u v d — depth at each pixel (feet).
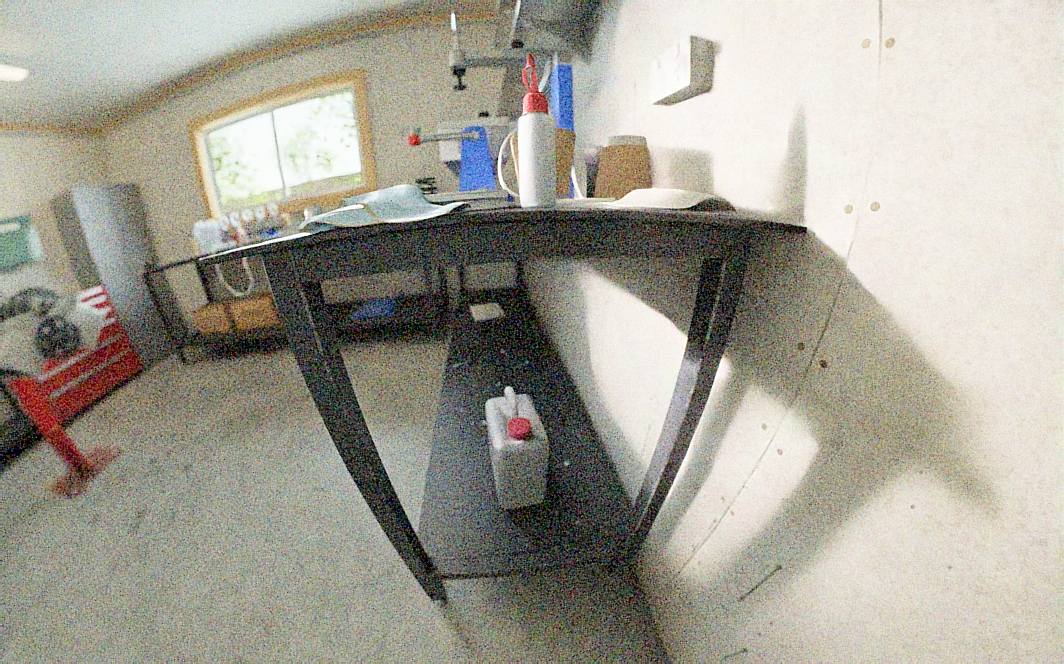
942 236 0.359
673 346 1.736
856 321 0.637
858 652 0.443
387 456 3.786
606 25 1.750
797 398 0.877
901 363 0.501
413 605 2.107
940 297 0.386
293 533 2.647
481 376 4.233
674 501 1.734
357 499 3.137
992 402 0.266
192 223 6.587
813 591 0.685
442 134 2.181
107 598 1.415
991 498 0.236
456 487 2.536
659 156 1.580
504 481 2.082
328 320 1.017
